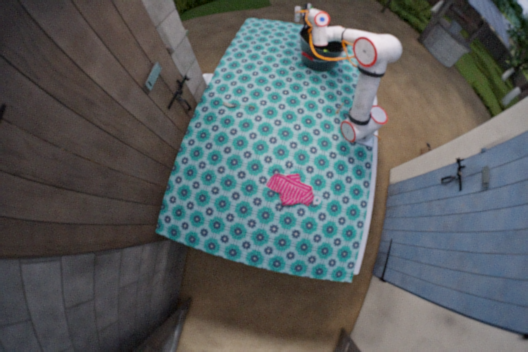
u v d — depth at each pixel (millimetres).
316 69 1096
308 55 999
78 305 362
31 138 196
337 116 1044
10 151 125
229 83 1094
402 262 1206
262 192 942
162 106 824
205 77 1728
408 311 888
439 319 573
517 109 282
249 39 1202
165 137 937
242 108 1050
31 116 179
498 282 278
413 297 916
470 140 734
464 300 457
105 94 449
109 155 558
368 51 467
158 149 900
